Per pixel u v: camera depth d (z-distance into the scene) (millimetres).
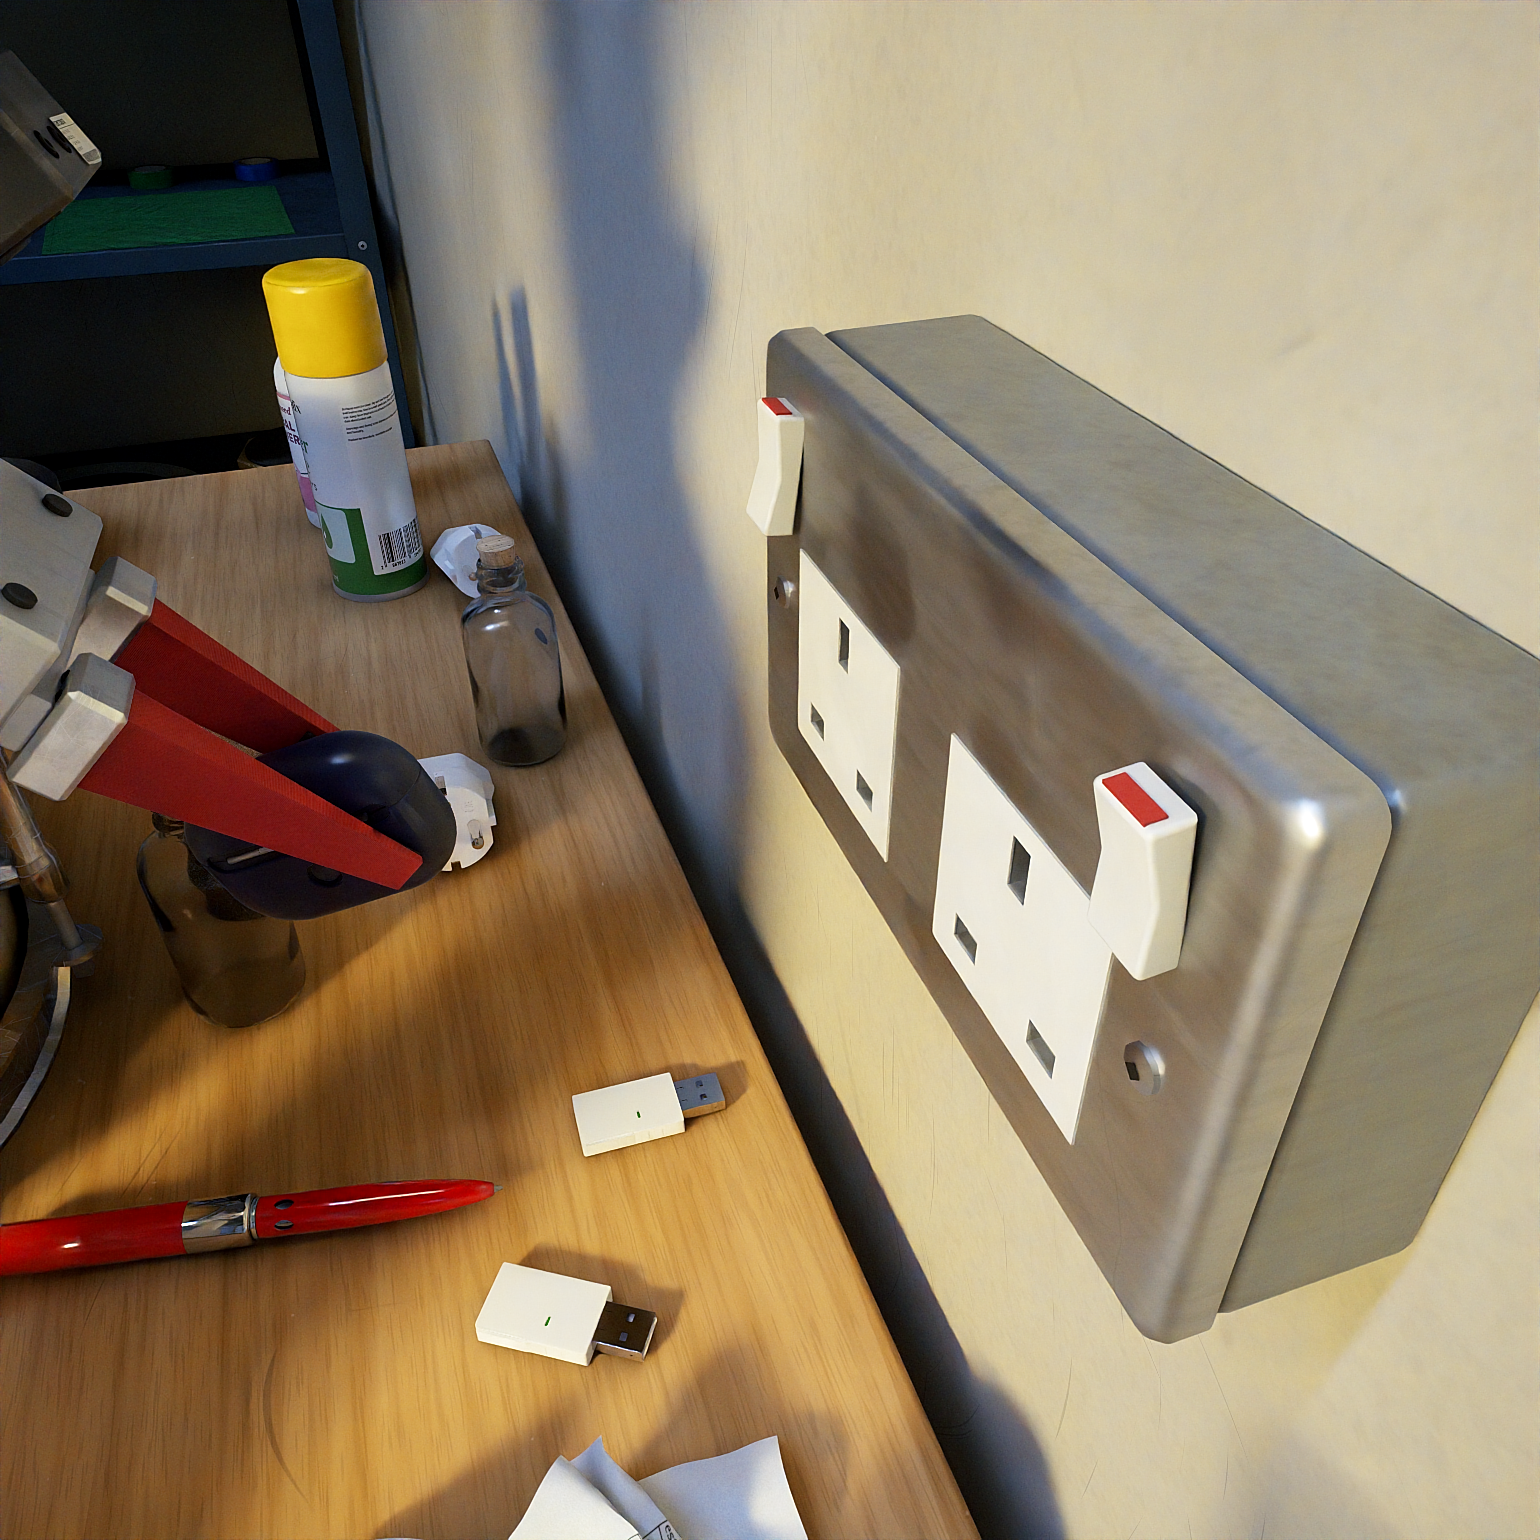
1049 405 190
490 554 510
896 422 182
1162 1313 154
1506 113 124
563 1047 431
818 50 274
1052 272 204
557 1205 381
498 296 830
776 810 430
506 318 815
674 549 497
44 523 277
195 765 274
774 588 241
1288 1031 125
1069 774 146
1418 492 143
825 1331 349
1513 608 134
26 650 244
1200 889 126
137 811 538
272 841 293
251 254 1462
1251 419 167
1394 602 140
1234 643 133
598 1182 387
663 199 411
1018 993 171
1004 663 156
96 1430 330
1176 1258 147
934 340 215
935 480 167
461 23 741
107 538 748
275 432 1939
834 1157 450
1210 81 162
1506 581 135
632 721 670
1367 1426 187
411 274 1506
